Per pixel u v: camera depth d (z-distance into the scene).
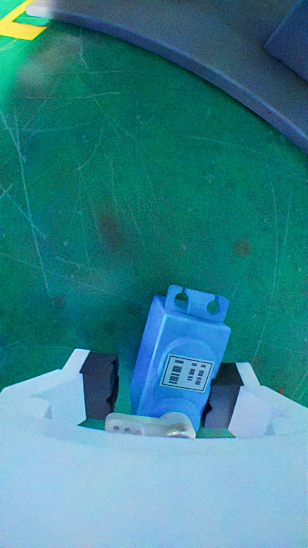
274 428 0.056
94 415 0.080
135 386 0.098
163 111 0.111
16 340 0.110
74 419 0.075
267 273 0.120
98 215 0.111
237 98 0.112
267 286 0.121
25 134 0.105
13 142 0.105
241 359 0.121
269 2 0.101
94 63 0.106
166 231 0.115
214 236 0.117
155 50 0.105
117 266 0.113
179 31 0.097
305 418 0.058
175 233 0.115
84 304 0.113
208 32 0.099
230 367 0.088
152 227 0.114
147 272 0.115
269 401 0.068
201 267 0.117
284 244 0.121
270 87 0.103
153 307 0.105
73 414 0.075
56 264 0.111
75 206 0.110
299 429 0.054
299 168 0.120
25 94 0.103
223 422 0.080
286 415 0.061
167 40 0.097
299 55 0.090
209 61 0.100
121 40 0.106
